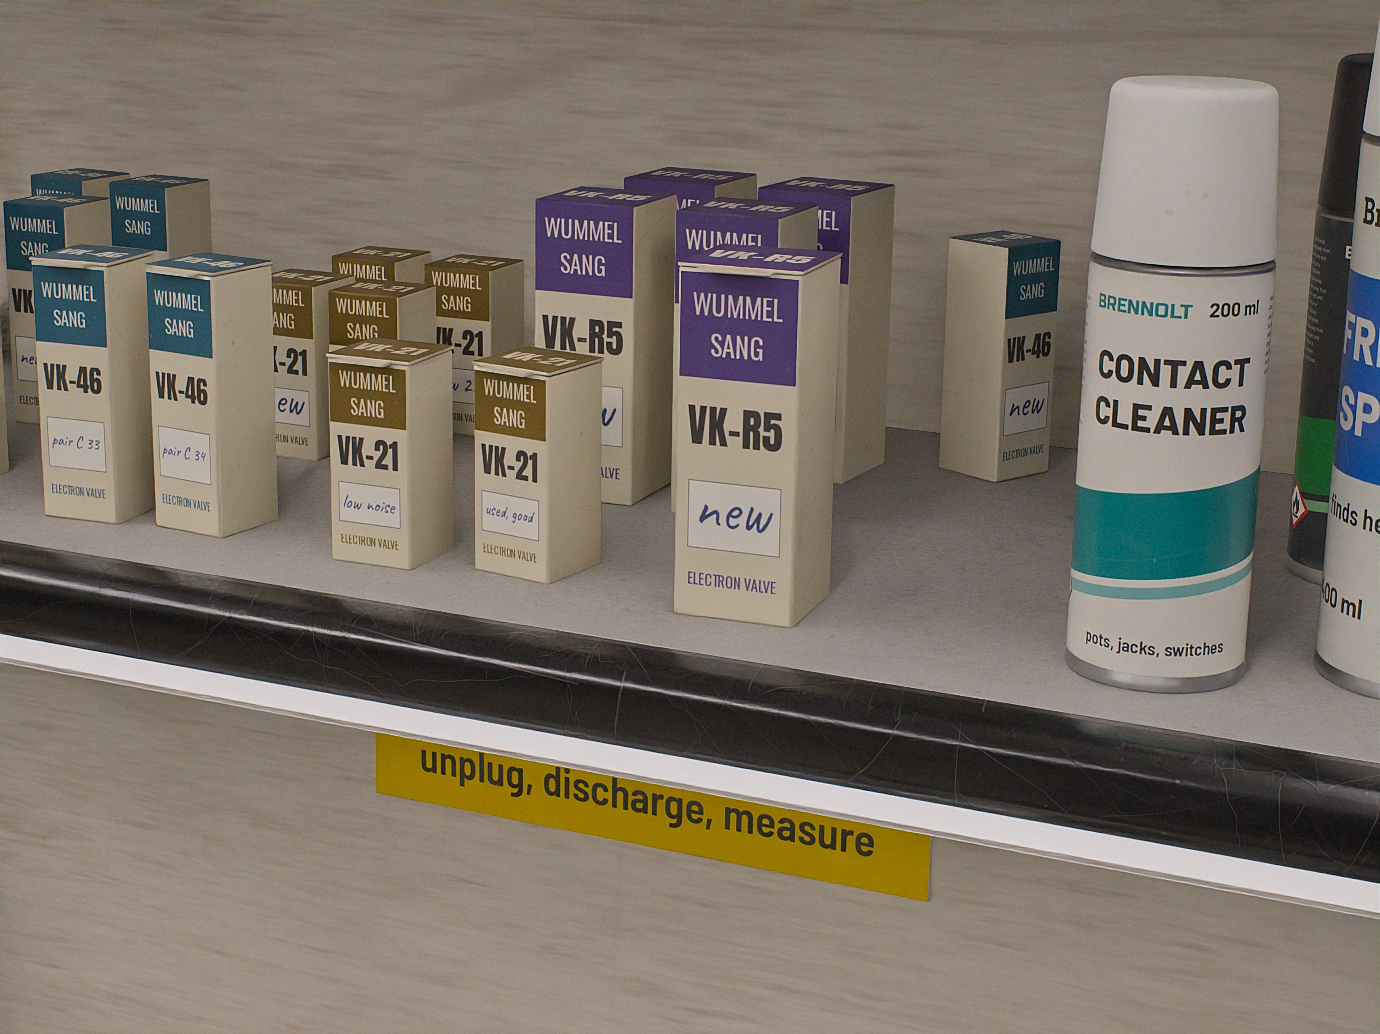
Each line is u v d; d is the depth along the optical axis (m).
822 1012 1.174
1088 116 1.019
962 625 0.757
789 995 1.180
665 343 0.899
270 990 1.316
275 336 0.938
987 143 1.040
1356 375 0.689
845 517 0.878
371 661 0.754
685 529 0.755
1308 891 0.670
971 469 0.937
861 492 0.913
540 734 0.763
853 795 0.722
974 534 0.859
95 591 0.795
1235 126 0.660
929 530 0.863
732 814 1.166
